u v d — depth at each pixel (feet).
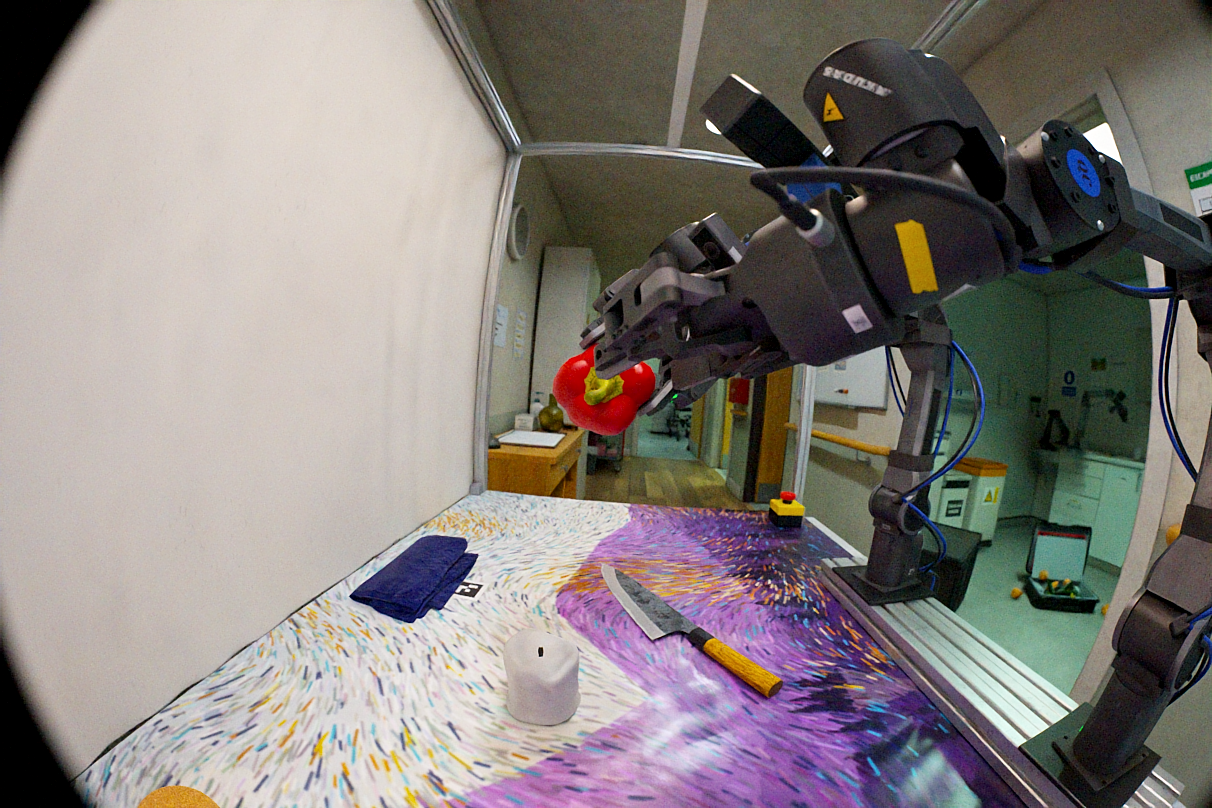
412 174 1.797
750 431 12.851
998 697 0.763
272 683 0.719
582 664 1.286
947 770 0.643
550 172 7.632
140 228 0.398
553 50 3.960
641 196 8.731
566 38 3.736
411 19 1.227
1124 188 0.254
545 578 1.943
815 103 0.430
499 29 3.431
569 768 0.793
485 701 1.003
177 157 0.438
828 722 0.974
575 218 10.254
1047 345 9.359
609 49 3.981
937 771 0.653
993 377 9.296
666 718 1.035
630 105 5.285
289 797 0.382
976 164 0.381
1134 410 5.800
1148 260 1.312
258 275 0.935
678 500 12.732
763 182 0.341
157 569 0.502
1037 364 9.370
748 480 12.945
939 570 4.945
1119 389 6.392
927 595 1.528
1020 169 0.331
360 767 0.589
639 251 12.873
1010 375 8.912
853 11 2.694
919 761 0.716
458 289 2.716
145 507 0.497
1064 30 1.221
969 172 0.403
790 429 8.756
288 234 1.043
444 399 2.690
